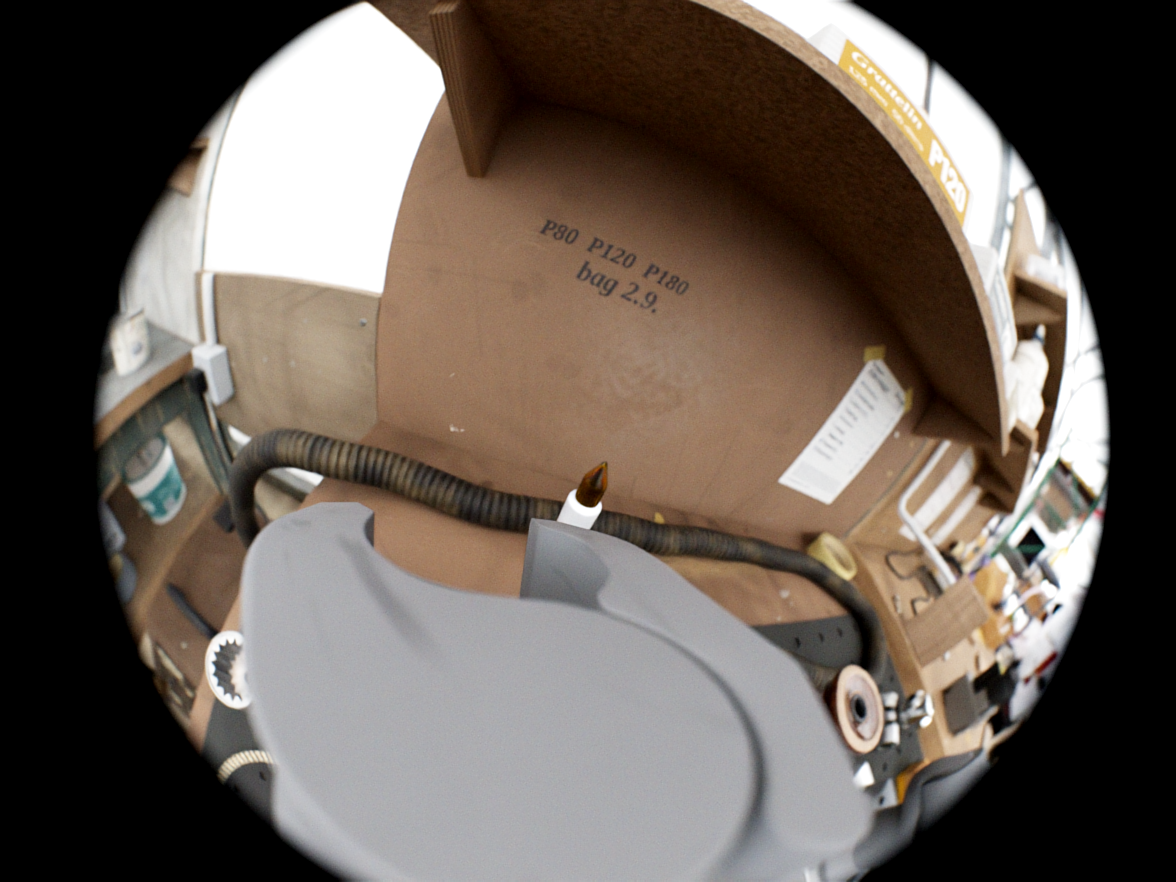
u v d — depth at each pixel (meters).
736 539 0.305
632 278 0.211
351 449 0.175
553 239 0.191
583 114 0.130
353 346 0.225
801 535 0.421
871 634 0.245
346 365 0.236
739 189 0.163
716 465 0.323
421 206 0.163
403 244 0.179
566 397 0.271
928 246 0.073
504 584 0.202
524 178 0.161
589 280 0.211
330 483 0.192
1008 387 0.101
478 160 0.135
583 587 0.070
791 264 0.196
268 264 0.381
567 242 0.193
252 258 0.345
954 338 0.120
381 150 0.309
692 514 0.369
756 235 0.185
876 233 0.106
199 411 0.202
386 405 0.267
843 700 0.101
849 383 0.261
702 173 0.158
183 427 0.506
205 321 0.135
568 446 0.303
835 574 0.318
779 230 0.179
